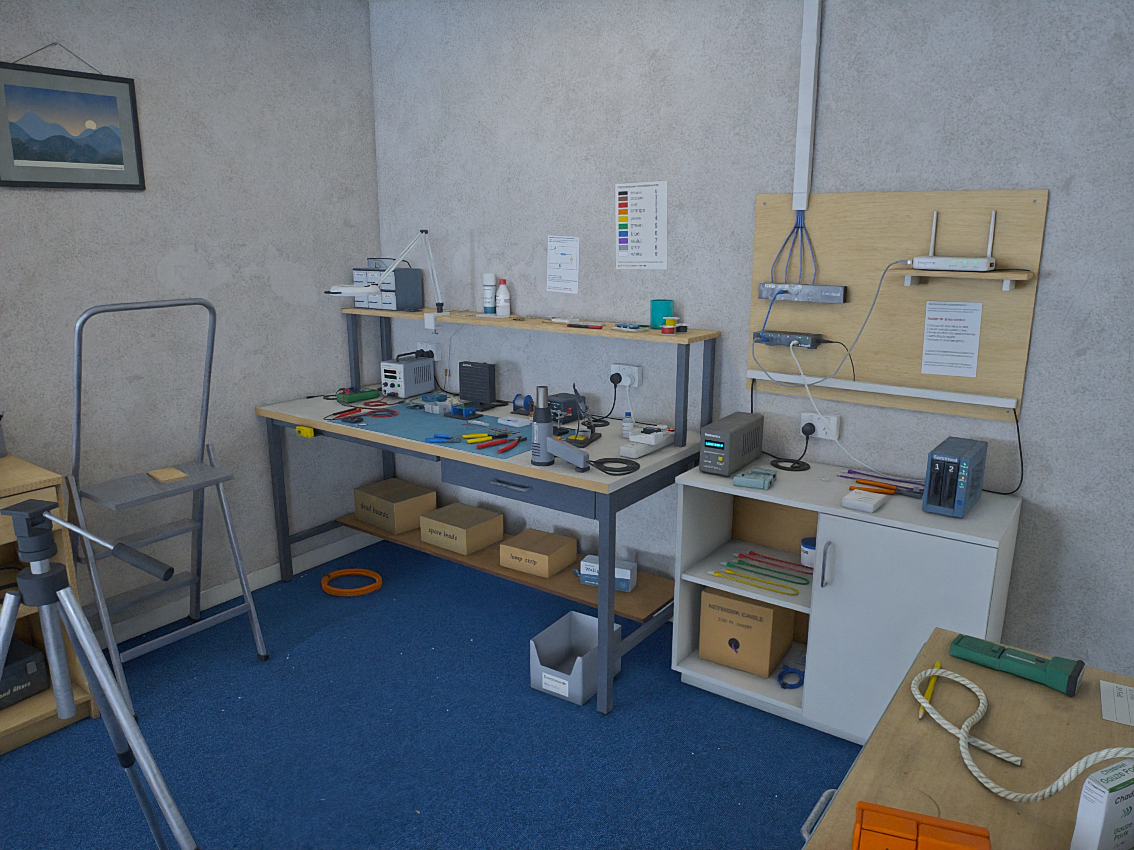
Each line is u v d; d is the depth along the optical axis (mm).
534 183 3036
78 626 1219
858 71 2290
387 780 2158
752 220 2565
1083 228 2045
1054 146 2047
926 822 739
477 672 2696
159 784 1259
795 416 2610
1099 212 2018
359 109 3395
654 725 2407
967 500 2082
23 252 2452
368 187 3495
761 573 2512
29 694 2357
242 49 2933
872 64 2264
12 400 2487
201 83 2828
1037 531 2251
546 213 3031
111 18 2554
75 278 2587
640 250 2825
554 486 2403
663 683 2632
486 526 3217
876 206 2324
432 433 2776
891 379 2397
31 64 2391
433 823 2000
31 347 2510
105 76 2549
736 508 2777
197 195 2879
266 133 3063
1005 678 1091
